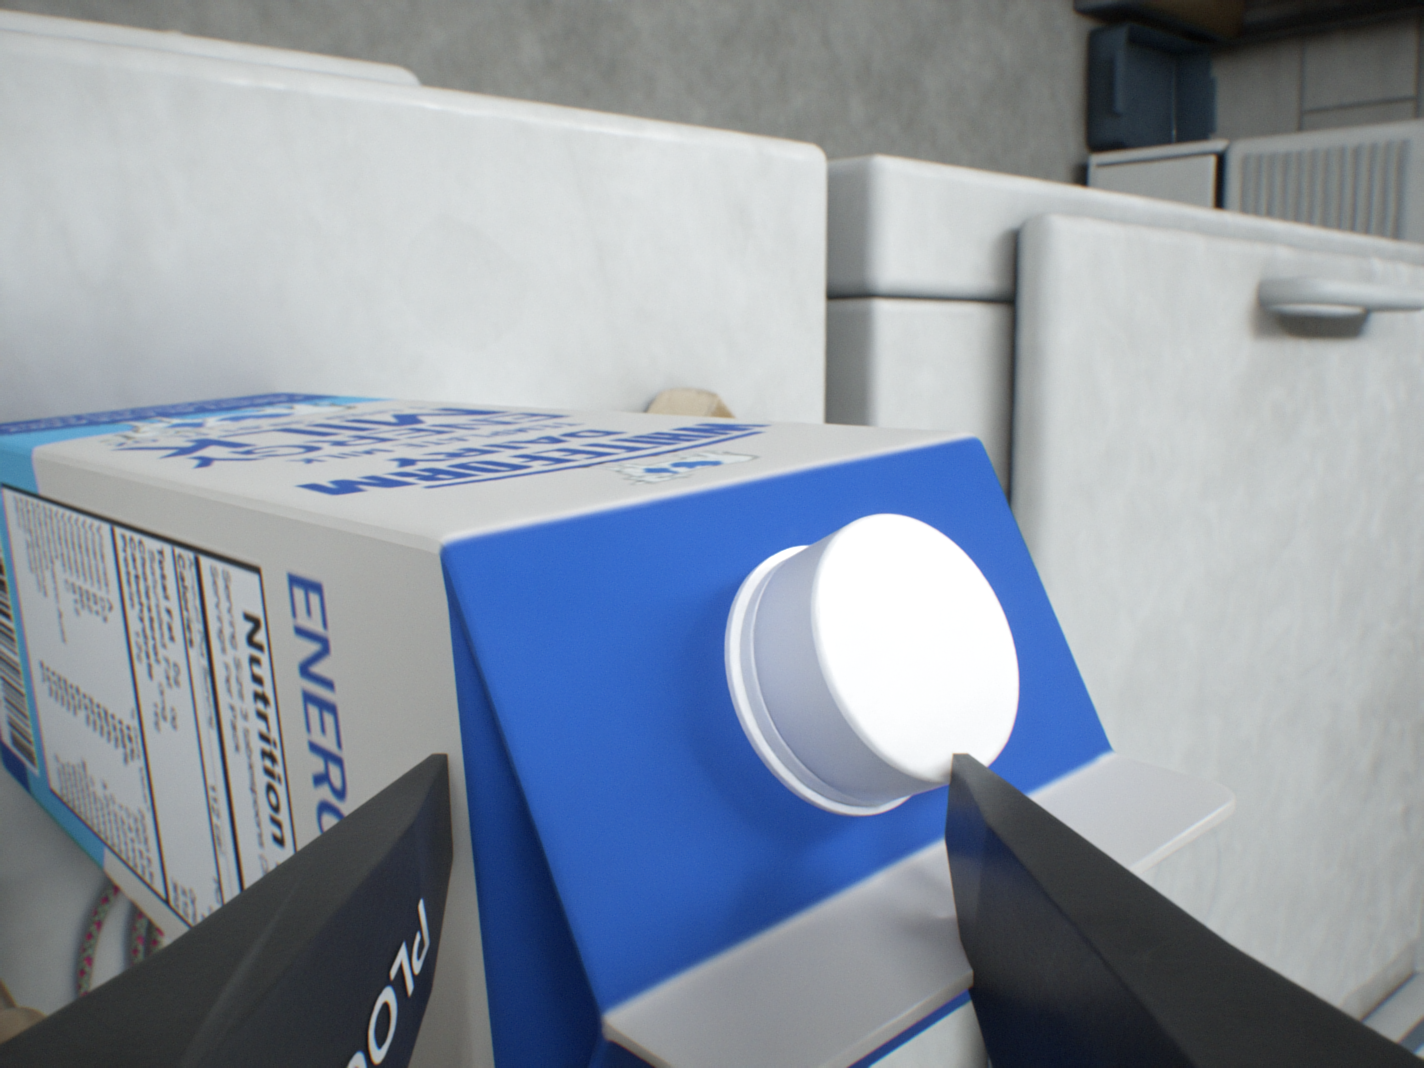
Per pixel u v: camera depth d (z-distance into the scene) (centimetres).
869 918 12.3
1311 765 74.7
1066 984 9.2
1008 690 13.2
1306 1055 7.5
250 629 15.7
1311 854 76.2
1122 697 59.1
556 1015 12.2
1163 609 60.8
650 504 13.2
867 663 12.2
